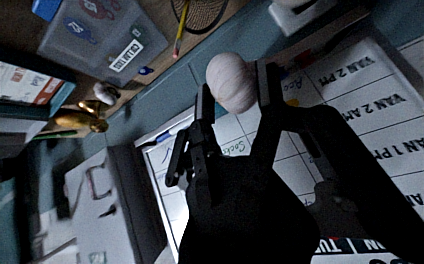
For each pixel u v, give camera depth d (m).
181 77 0.297
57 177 0.566
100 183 0.292
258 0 0.230
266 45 0.223
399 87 0.149
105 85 0.258
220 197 0.068
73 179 0.346
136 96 0.363
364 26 0.172
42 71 0.183
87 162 0.317
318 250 0.176
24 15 0.144
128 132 0.371
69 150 0.524
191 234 0.074
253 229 0.055
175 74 0.305
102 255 0.281
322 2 0.184
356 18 0.121
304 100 0.187
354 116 0.164
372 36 0.156
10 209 0.356
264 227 0.053
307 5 0.183
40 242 0.581
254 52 0.231
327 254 0.172
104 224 0.282
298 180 0.187
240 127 0.224
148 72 0.292
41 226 0.631
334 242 0.170
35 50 0.177
